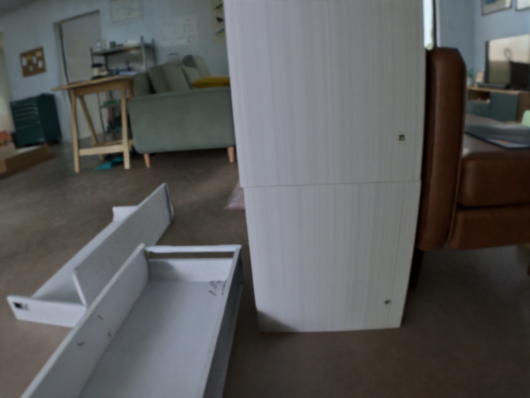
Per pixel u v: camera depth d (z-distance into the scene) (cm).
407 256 65.9
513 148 62.1
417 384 56.5
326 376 62.1
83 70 518.7
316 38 52.4
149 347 69.8
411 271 85.8
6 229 149.5
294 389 59.7
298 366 65.5
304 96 56.2
